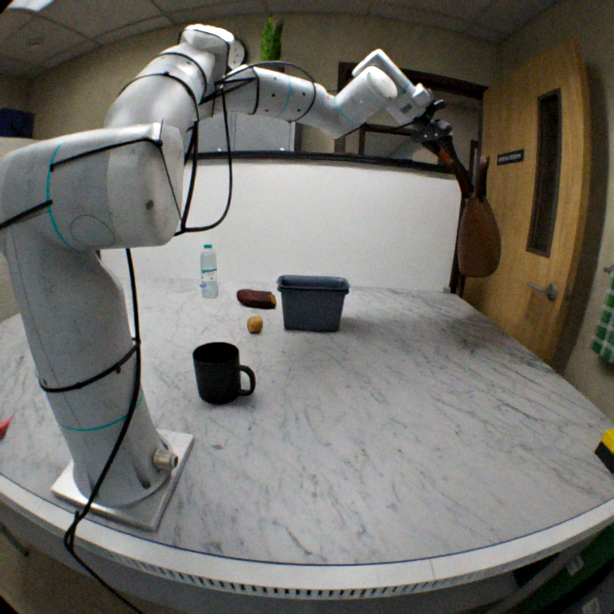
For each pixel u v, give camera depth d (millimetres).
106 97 1462
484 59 1337
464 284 1876
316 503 348
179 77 298
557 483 336
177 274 1370
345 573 255
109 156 188
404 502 348
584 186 760
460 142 2712
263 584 237
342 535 302
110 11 939
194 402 533
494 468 391
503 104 1204
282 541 291
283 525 313
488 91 1333
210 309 1009
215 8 1190
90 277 252
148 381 578
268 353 741
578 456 379
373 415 532
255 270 1364
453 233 1297
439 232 1297
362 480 388
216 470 387
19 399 431
